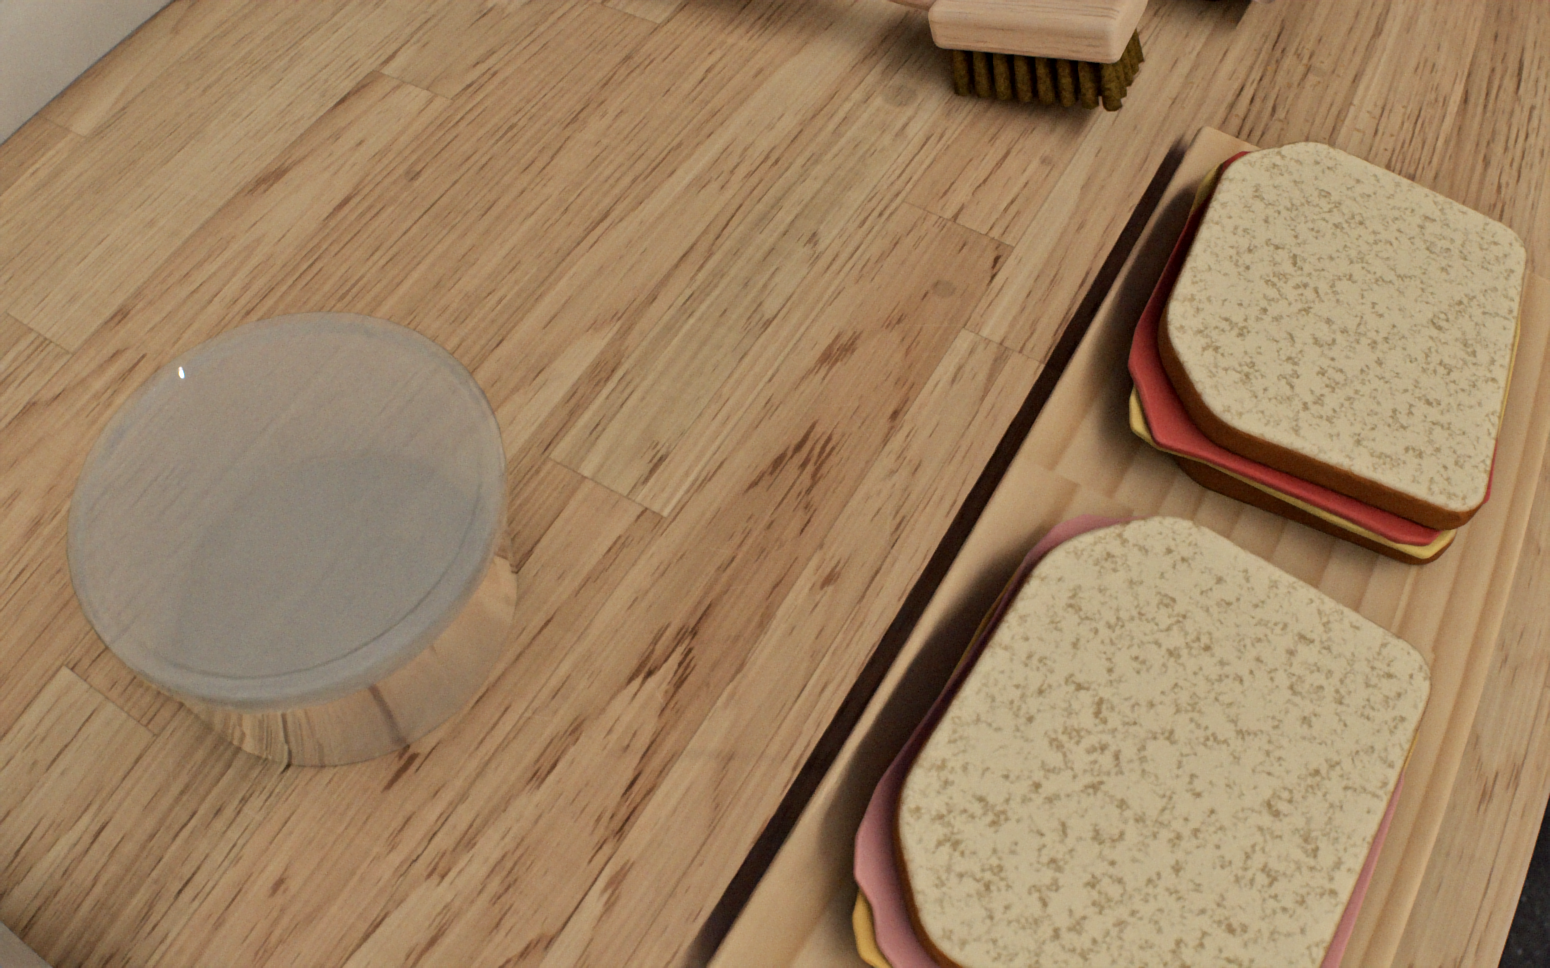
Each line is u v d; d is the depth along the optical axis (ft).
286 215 1.484
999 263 1.448
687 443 1.315
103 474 1.289
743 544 1.254
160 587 1.219
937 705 1.043
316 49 1.651
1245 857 0.931
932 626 1.151
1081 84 1.499
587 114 1.573
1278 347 1.190
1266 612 1.042
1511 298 1.234
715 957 0.997
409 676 1.176
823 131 1.559
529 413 1.333
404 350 1.376
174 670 1.172
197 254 1.453
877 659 1.192
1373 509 1.144
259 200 1.499
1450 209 1.300
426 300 1.413
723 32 1.660
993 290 1.427
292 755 1.131
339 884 1.069
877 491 1.287
